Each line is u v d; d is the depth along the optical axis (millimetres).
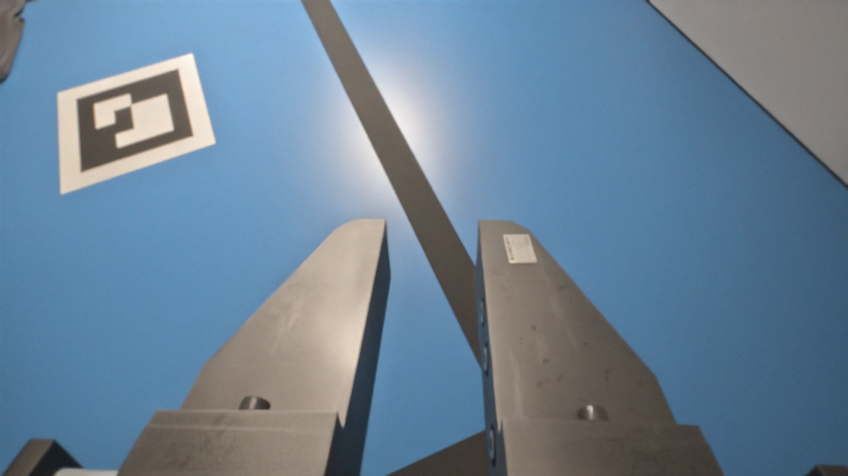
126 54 321
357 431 98
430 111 283
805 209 239
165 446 75
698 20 295
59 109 296
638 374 92
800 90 250
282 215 249
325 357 97
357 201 252
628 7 326
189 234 245
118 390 206
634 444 73
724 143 262
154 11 344
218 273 233
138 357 213
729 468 182
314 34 324
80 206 257
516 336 101
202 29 331
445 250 235
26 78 312
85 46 327
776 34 252
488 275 118
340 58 310
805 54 242
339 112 286
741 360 202
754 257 227
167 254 240
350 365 95
